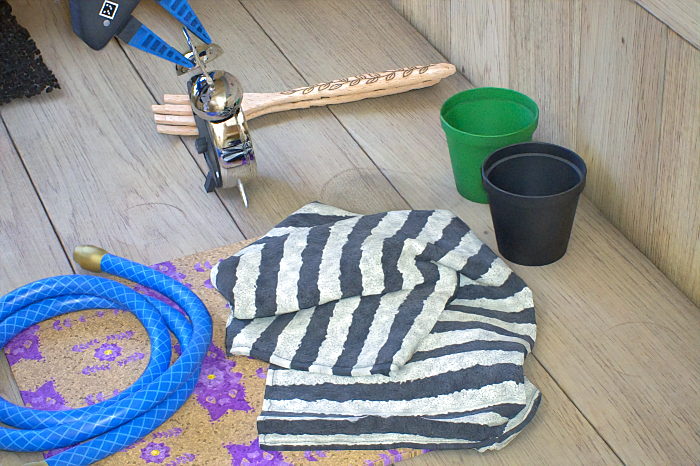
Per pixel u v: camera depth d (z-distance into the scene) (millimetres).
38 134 1606
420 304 1284
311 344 1275
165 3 1398
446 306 1310
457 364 1226
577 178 1374
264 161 1544
